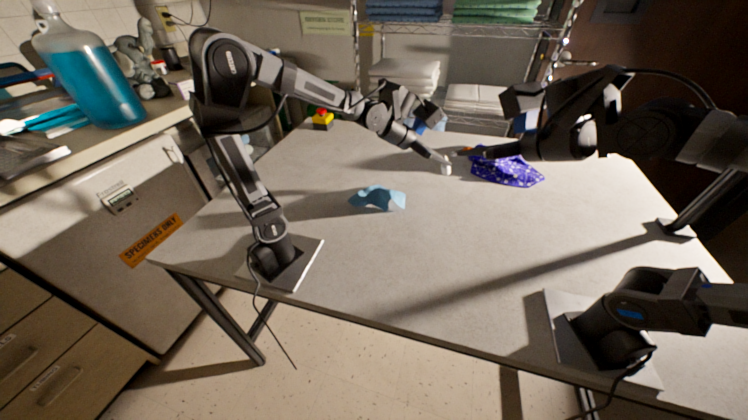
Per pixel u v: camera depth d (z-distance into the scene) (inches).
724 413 15.34
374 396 42.06
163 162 39.23
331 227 27.19
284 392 42.65
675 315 12.89
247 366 45.58
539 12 46.08
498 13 36.17
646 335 15.37
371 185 32.55
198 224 27.80
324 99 17.57
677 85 42.48
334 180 33.46
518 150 16.99
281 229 20.18
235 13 62.15
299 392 42.62
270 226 19.36
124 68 39.51
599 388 16.93
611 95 12.75
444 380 43.58
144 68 41.47
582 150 14.11
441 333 18.99
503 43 50.41
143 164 36.71
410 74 45.05
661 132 11.00
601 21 40.44
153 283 41.39
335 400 41.74
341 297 21.24
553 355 17.79
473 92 46.68
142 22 37.72
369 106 20.10
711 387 16.30
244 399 42.01
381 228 26.98
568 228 26.60
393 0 38.91
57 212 29.38
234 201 30.59
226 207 29.81
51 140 32.38
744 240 65.14
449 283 22.06
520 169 34.38
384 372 44.59
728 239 65.46
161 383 43.85
